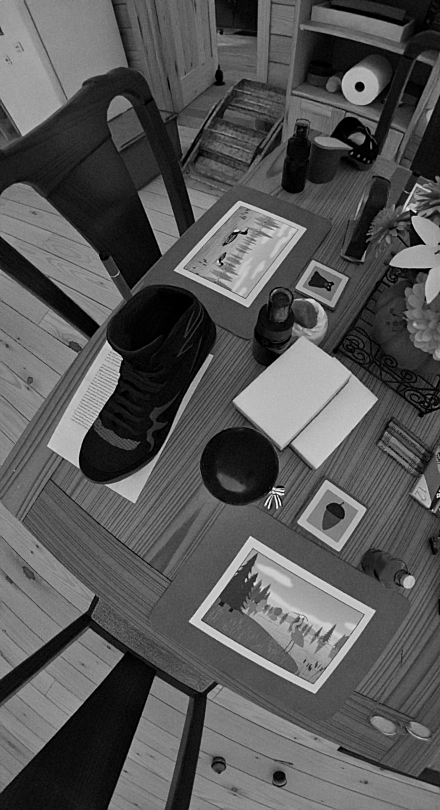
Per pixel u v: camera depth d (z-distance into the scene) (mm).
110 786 280
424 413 392
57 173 341
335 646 335
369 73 715
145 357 299
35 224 1600
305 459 387
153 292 337
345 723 304
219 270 486
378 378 411
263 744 857
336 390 366
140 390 356
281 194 532
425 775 718
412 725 283
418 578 352
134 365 334
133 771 842
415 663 318
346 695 313
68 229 1550
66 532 405
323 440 385
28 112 1377
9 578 1098
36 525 410
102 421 372
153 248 598
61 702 943
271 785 793
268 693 325
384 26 564
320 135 586
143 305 333
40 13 779
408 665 319
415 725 283
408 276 307
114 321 298
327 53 894
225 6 2016
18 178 300
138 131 1307
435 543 357
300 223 503
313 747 834
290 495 398
